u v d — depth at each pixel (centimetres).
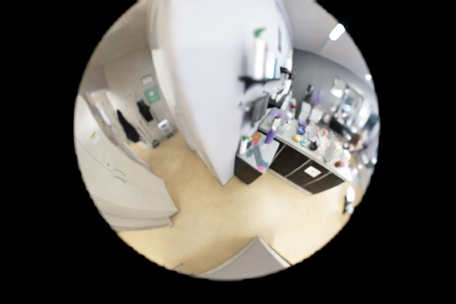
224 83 31.4
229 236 50.9
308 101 196.4
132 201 22.5
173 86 29.8
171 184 114.1
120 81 63.5
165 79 79.0
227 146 60.4
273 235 40.0
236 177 130.9
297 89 212.0
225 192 110.7
